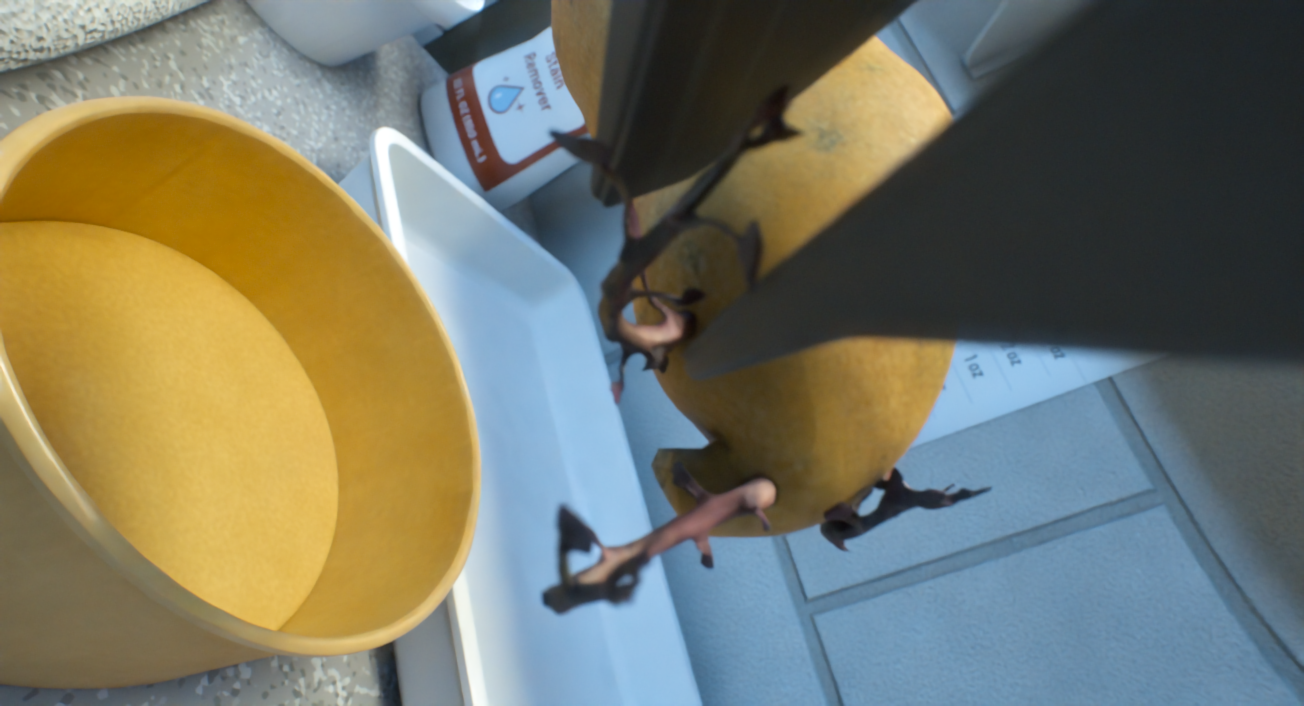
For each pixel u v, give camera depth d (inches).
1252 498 14.64
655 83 2.34
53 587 5.57
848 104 3.54
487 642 12.47
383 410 10.57
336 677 9.42
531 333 19.44
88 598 5.62
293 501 9.52
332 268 10.13
